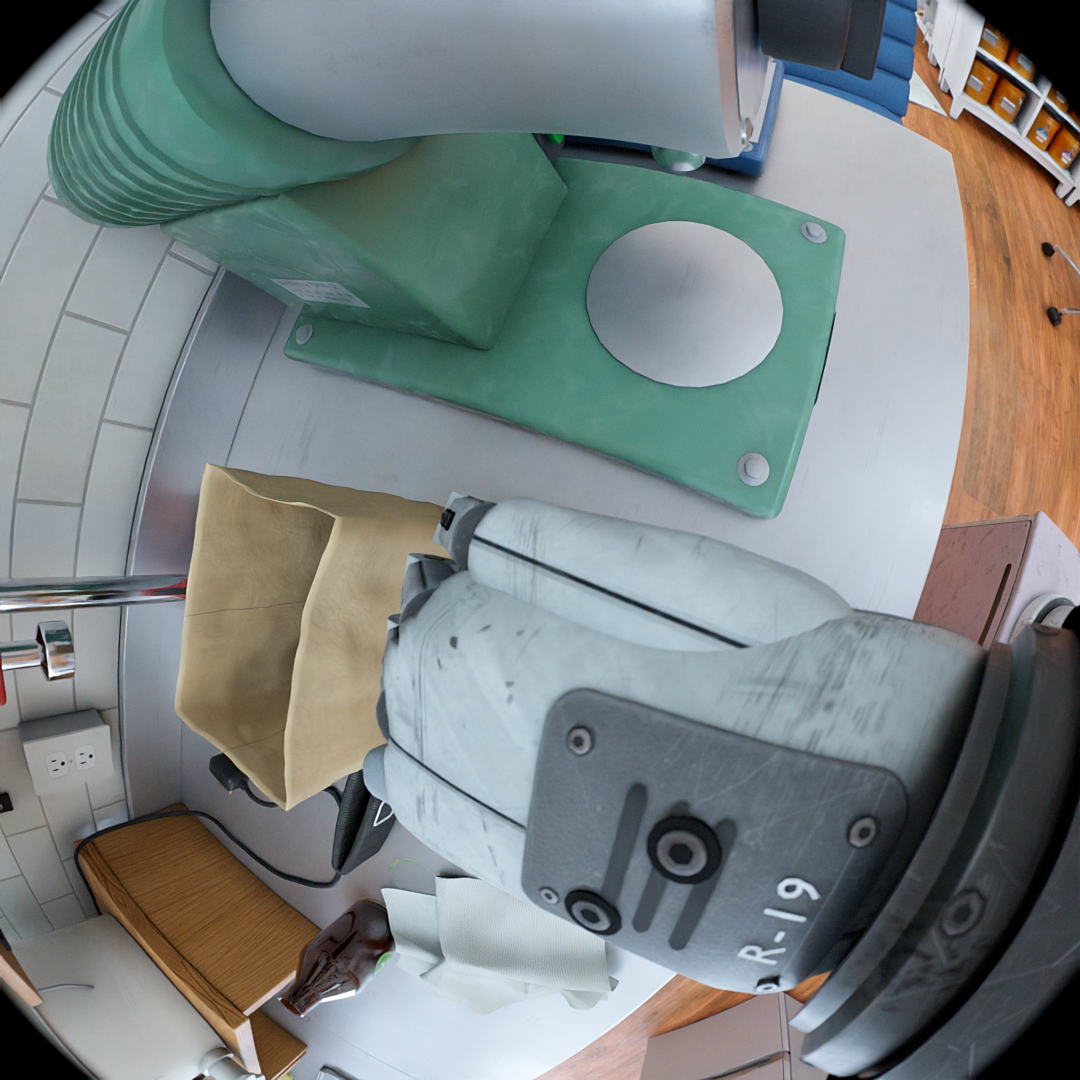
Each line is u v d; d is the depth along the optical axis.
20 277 0.130
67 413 0.228
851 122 0.233
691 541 0.056
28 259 0.129
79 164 0.071
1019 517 0.448
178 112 0.059
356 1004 0.373
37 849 0.206
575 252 0.276
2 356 0.146
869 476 0.252
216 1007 0.195
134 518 0.328
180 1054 0.129
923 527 0.240
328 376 0.368
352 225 0.170
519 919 0.302
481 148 0.201
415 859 0.340
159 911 0.267
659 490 0.292
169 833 0.382
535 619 0.060
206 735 0.156
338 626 0.156
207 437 0.371
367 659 0.178
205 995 0.201
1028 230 0.697
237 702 0.195
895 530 0.247
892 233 0.236
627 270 0.264
